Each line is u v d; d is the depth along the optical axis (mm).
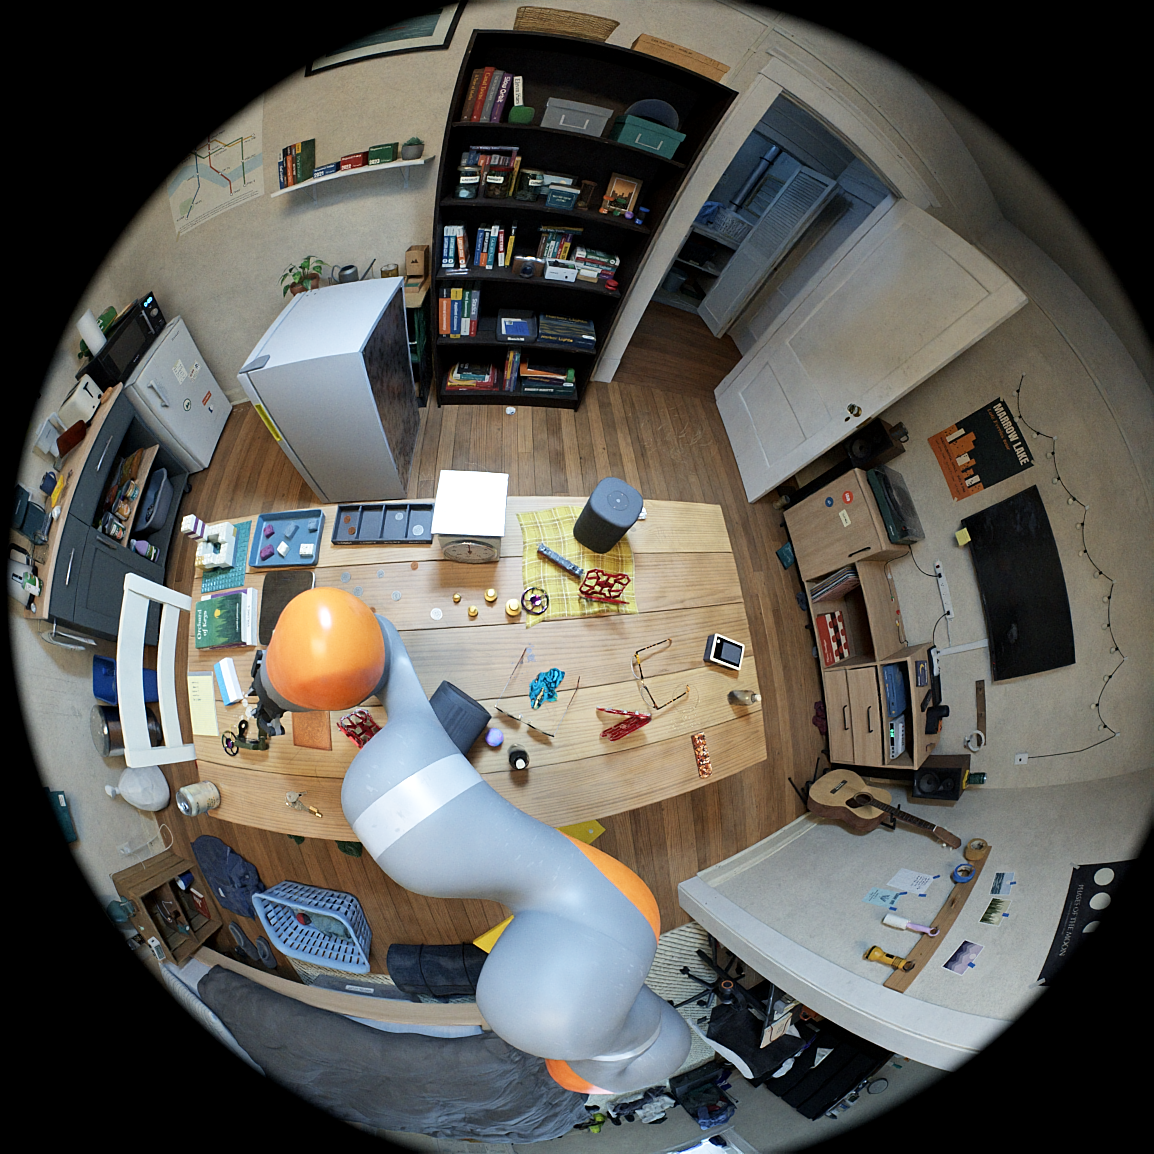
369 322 631
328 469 1014
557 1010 102
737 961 1164
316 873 756
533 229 895
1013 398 685
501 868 198
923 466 1374
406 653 355
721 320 2517
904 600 1600
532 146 496
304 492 1203
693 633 815
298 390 624
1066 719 465
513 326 1305
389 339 795
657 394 2094
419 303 916
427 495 1419
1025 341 458
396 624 604
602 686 710
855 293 997
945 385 1080
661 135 394
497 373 1605
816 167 874
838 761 1583
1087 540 418
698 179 683
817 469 2185
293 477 1192
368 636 281
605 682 714
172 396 504
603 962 146
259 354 488
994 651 955
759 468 1930
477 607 670
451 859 181
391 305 714
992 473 943
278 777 413
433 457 1475
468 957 764
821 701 1855
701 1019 703
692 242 2086
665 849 1311
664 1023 208
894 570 1665
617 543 812
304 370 572
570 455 1723
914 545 1513
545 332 1282
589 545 764
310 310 573
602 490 660
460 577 674
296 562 547
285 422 709
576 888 213
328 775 465
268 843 701
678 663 781
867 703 1420
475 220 786
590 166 621
